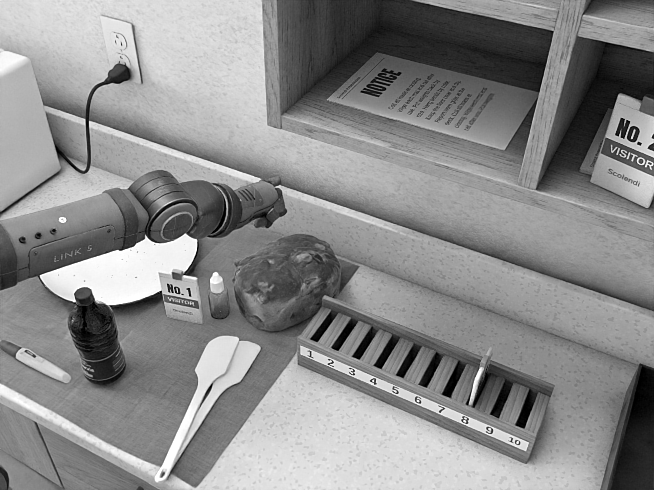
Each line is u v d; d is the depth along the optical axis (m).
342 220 1.205
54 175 1.432
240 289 1.106
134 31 1.239
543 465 0.956
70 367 1.068
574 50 0.627
